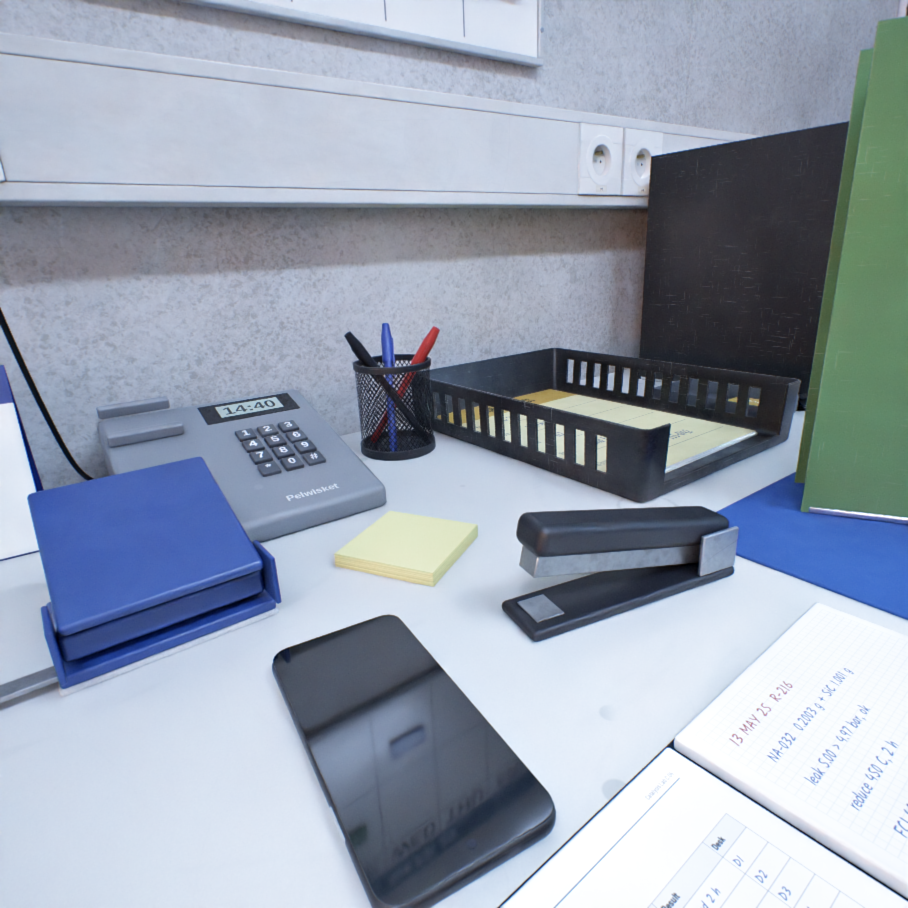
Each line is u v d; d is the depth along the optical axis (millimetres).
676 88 930
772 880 190
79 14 486
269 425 553
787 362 752
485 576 390
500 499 509
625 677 293
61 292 522
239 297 612
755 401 733
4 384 444
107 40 500
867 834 201
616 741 255
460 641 326
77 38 488
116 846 220
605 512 345
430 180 654
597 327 951
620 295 966
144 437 510
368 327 708
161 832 224
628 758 247
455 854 201
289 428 552
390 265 706
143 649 315
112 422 533
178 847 218
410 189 642
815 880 190
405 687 279
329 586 386
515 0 713
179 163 507
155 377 583
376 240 688
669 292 860
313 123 565
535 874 196
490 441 624
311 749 246
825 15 1129
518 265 824
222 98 515
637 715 269
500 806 217
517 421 580
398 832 209
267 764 252
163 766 254
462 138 665
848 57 1215
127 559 319
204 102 508
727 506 469
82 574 307
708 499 489
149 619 316
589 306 928
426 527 440
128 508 350
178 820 229
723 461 544
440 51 681
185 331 589
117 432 501
